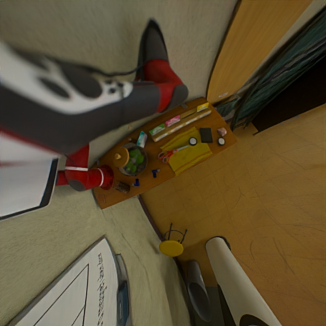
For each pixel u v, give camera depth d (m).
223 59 0.334
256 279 1.038
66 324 0.378
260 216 1.061
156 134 0.569
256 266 1.040
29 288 0.349
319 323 0.948
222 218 1.224
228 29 0.279
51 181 0.300
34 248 0.367
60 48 0.188
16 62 0.060
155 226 1.466
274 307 1.007
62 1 0.166
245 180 1.185
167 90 0.147
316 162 1.001
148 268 0.757
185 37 0.243
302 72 0.633
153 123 0.633
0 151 0.067
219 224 1.222
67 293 0.387
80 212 0.526
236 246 1.100
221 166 1.318
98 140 0.540
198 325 0.950
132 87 0.106
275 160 1.076
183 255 1.289
